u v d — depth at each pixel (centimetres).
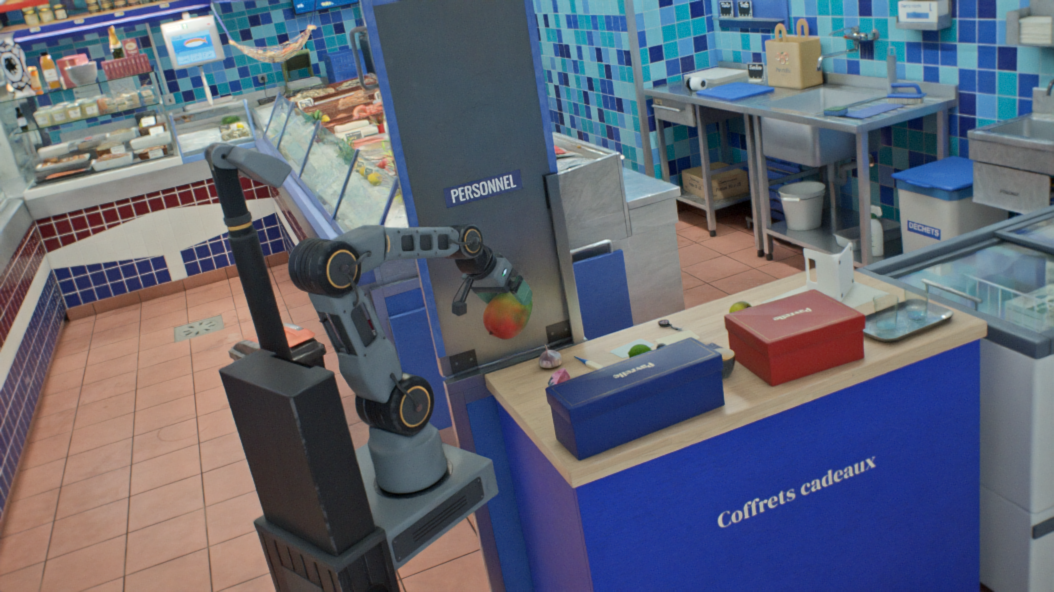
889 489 221.0
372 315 163.3
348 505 155.1
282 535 163.4
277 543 165.7
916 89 424.8
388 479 173.7
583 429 187.7
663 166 598.1
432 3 207.0
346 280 156.7
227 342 539.1
